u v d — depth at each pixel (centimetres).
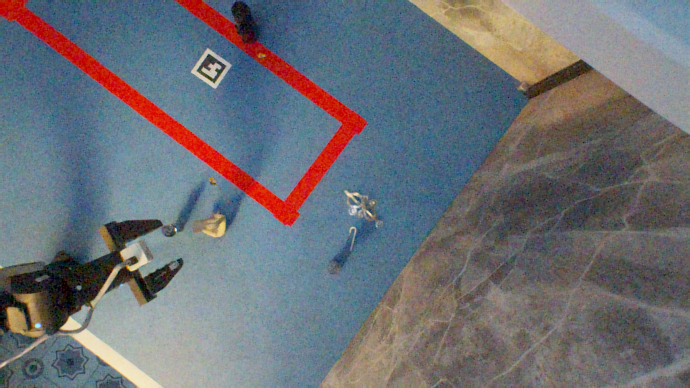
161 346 93.3
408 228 94.5
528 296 45.1
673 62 6.8
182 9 95.9
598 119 58.5
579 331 35.4
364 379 71.3
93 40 95.5
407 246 94.4
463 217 80.9
